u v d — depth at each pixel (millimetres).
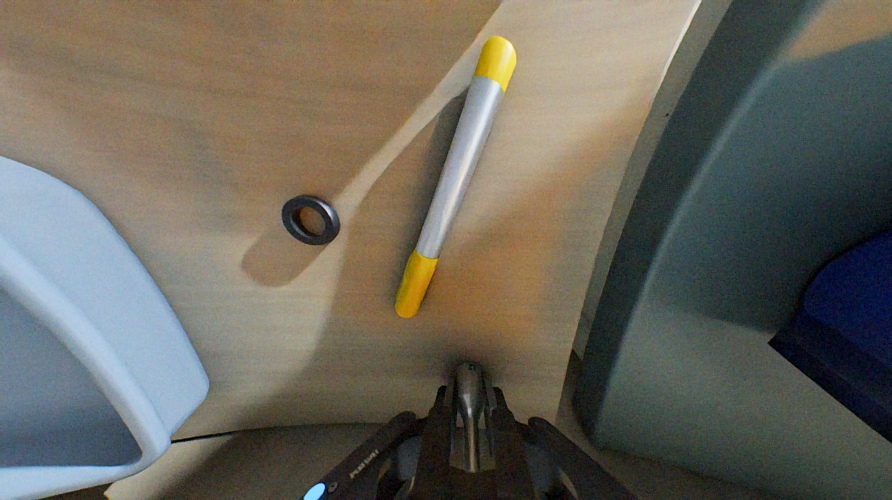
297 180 114
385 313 143
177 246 131
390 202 116
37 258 109
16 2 100
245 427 186
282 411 180
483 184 110
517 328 142
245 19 94
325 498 77
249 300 143
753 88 96
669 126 120
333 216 115
